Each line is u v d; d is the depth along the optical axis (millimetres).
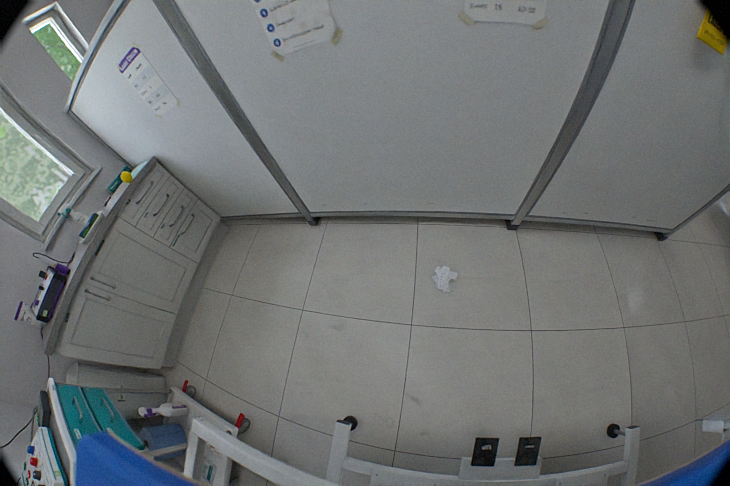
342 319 1029
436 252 1096
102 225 640
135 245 842
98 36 251
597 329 683
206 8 311
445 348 856
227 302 1234
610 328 660
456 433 665
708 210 604
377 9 343
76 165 658
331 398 845
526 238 1007
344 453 608
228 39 407
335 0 329
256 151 838
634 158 448
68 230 644
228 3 312
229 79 530
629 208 646
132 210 810
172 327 1050
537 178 704
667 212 548
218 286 1319
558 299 813
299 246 1321
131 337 785
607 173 557
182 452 645
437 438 672
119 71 410
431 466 614
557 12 231
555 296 824
